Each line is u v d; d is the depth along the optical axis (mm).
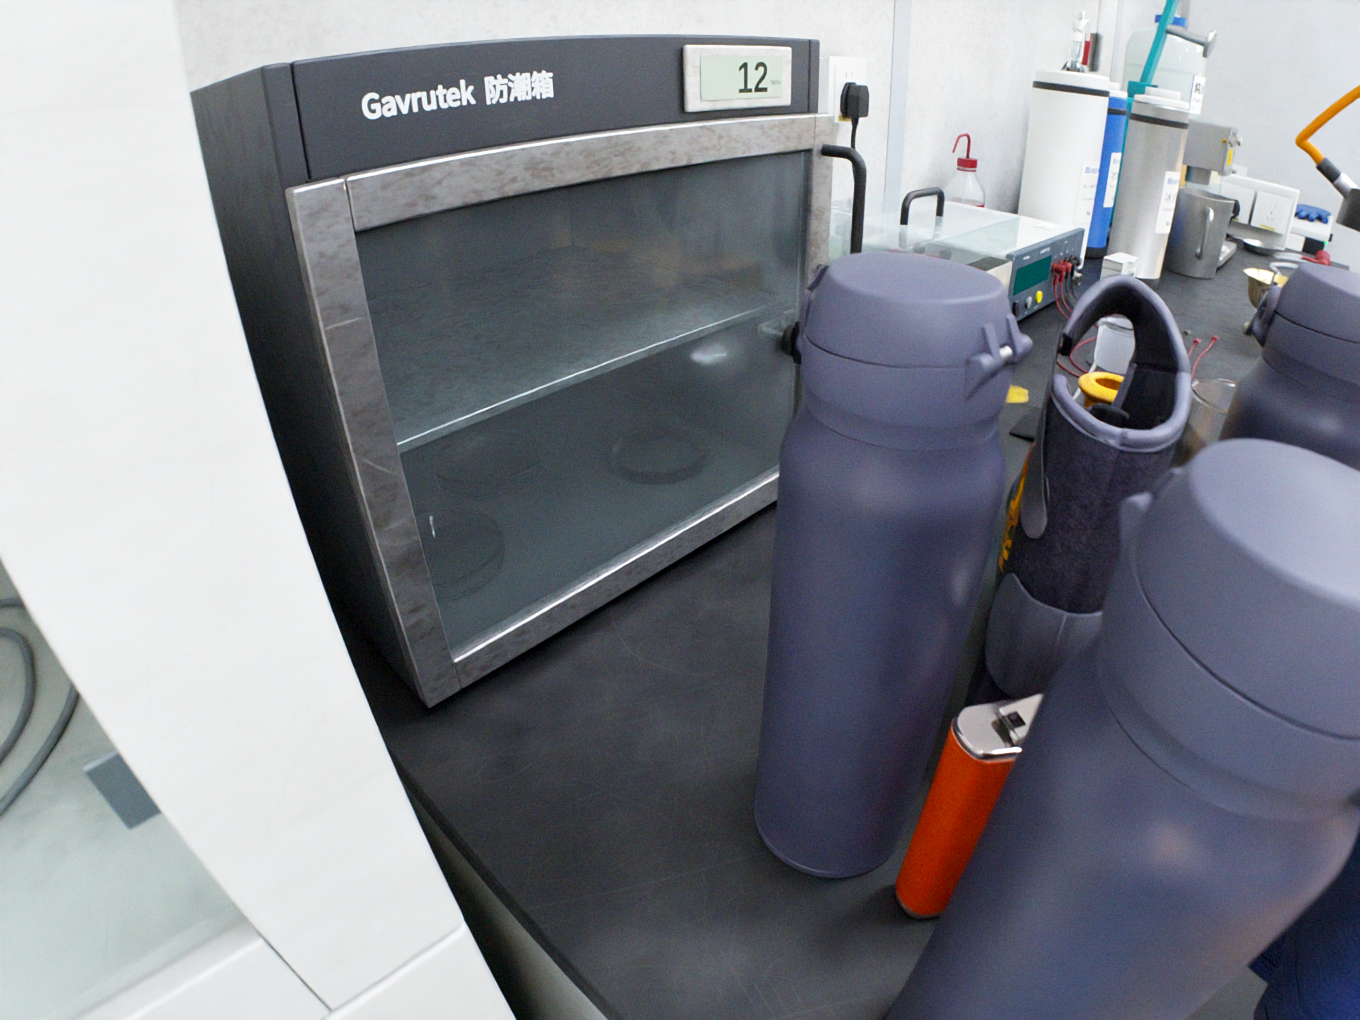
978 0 1083
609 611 478
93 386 95
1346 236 1824
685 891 314
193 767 128
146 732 119
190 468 110
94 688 109
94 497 100
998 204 1396
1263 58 1788
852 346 197
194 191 95
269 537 125
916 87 1052
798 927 296
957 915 177
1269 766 93
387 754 165
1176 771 107
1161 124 943
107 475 101
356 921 176
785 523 242
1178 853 107
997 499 218
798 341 242
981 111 1218
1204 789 104
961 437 203
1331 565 87
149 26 80
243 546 122
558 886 316
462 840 337
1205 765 101
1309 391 245
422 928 197
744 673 428
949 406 194
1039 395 739
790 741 281
